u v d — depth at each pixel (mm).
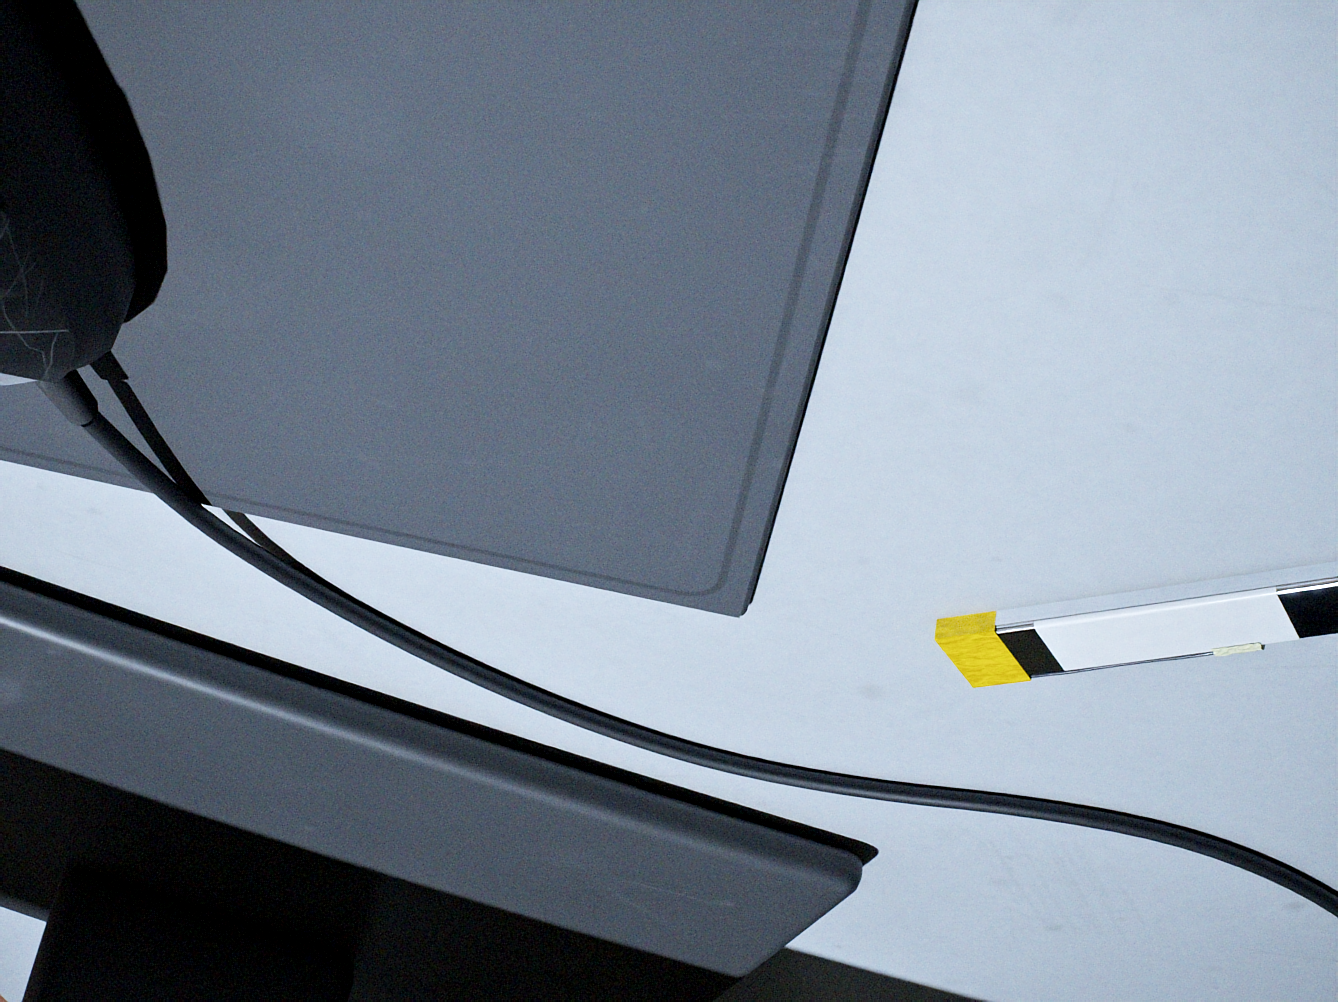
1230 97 210
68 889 454
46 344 247
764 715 351
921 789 362
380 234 252
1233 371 249
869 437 276
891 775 362
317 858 421
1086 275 239
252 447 300
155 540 338
